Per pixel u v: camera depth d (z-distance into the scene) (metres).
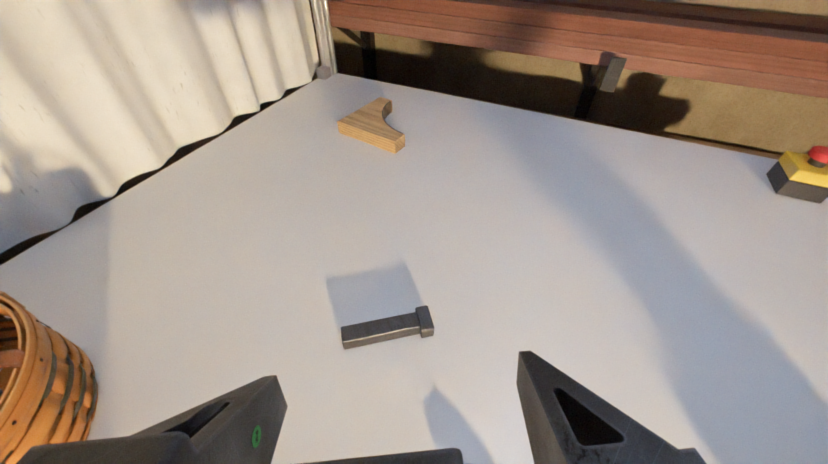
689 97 1.154
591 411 0.096
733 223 0.569
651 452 0.084
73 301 0.437
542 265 0.496
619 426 0.091
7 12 0.434
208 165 0.654
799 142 1.123
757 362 0.399
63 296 0.442
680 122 1.210
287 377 0.375
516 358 0.396
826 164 0.592
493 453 0.329
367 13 0.951
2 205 0.474
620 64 0.773
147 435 0.071
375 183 0.626
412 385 0.372
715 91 1.117
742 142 1.181
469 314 0.436
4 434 0.250
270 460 0.107
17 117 0.466
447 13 0.882
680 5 0.958
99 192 0.567
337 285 0.463
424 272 0.482
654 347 0.410
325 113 0.815
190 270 0.476
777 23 0.841
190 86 0.658
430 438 0.337
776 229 0.561
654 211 0.587
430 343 0.407
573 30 0.808
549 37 0.830
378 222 0.553
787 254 0.522
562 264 0.498
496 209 0.582
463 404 0.359
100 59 0.523
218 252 0.500
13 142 0.470
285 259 0.494
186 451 0.071
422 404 0.359
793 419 0.356
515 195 0.610
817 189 0.598
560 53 0.841
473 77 1.372
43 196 0.500
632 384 0.378
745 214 0.586
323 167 0.658
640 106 1.224
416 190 0.614
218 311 0.431
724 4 0.981
